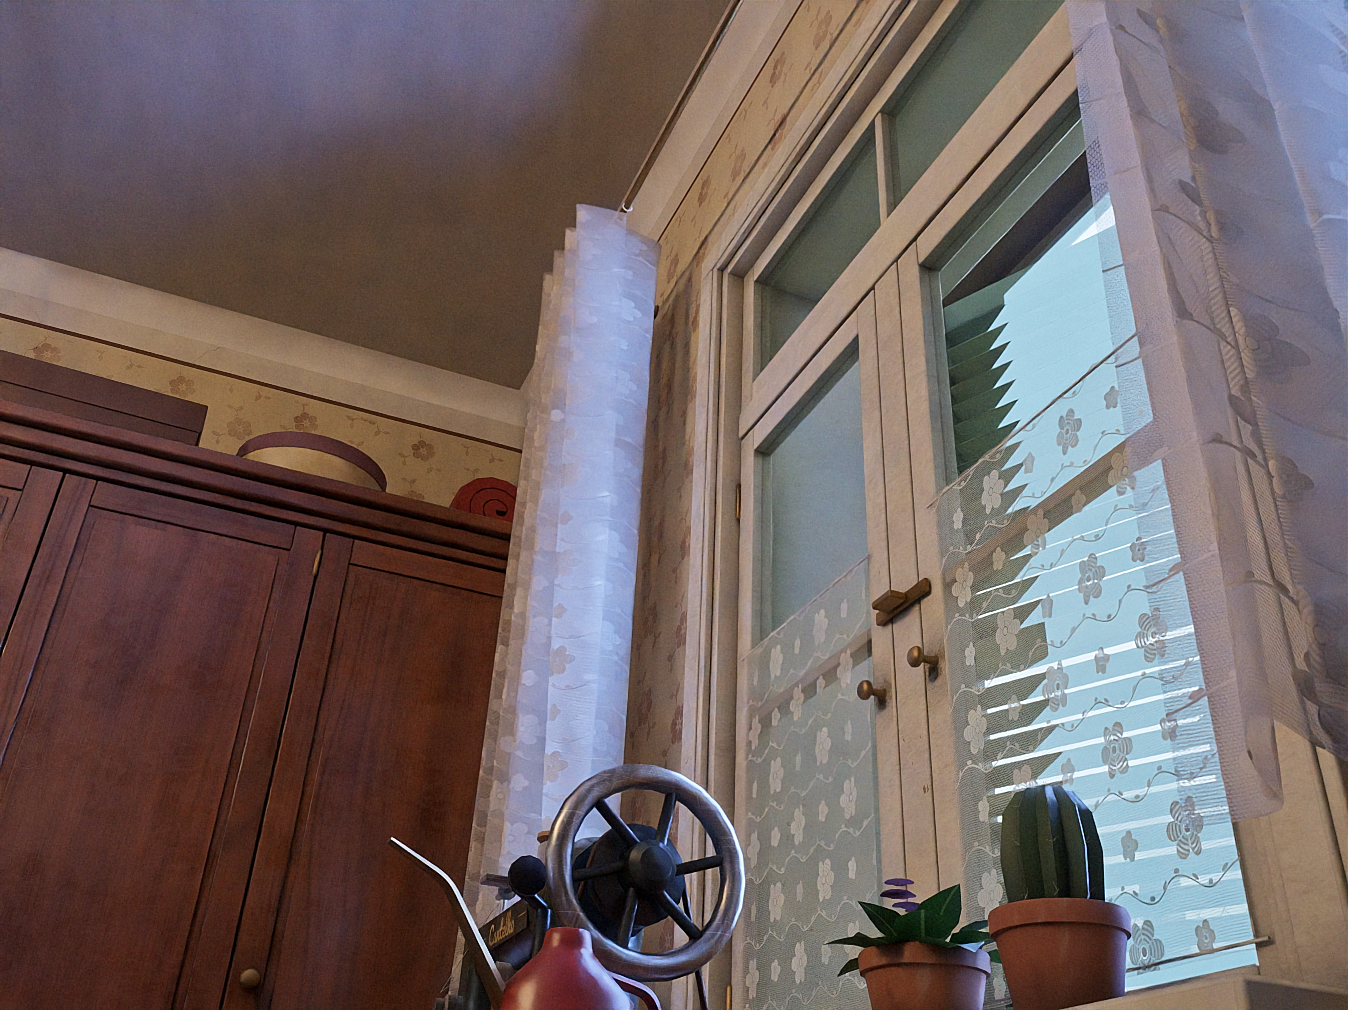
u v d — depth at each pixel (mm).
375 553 2440
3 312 3043
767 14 2322
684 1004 1582
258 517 2382
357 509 2439
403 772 2259
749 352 2079
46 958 1906
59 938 1926
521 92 2560
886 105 1808
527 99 2575
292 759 2190
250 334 3263
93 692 2115
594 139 2659
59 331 3078
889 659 1403
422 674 2362
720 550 1902
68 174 2824
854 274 1754
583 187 2781
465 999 1126
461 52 2481
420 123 2644
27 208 2926
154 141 2725
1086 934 863
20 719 2055
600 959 816
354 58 2506
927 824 1255
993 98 1495
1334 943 738
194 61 2532
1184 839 928
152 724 2128
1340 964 731
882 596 1389
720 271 2215
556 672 1762
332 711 2261
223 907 2035
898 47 1768
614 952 817
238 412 3164
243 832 2101
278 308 3199
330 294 3141
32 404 2434
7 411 2239
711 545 1922
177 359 3168
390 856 2180
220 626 2254
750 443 1973
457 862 2220
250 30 2460
